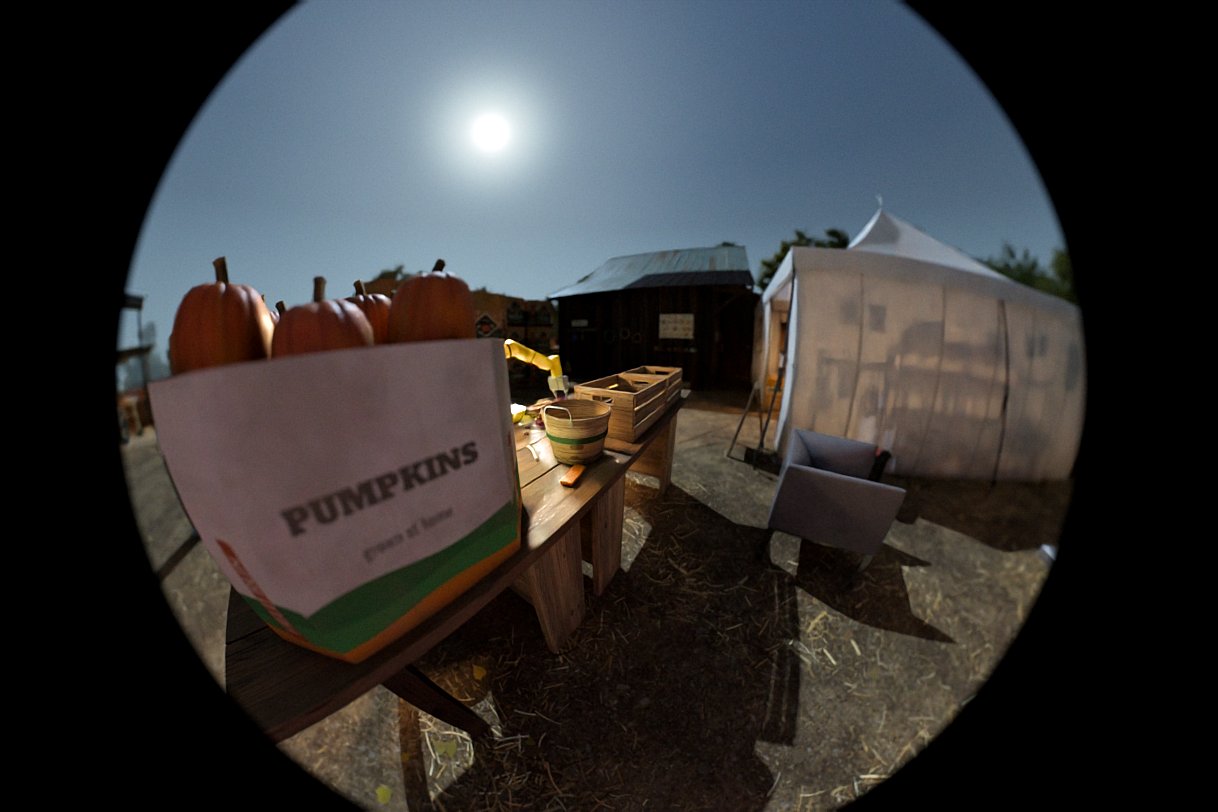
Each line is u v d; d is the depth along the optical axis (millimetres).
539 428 1198
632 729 397
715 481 2140
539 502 634
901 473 1521
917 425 1402
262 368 111
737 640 711
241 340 121
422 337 310
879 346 1595
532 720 417
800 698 348
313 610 113
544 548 490
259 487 100
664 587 1096
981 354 827
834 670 391
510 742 316
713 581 1089
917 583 522
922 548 700
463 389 338
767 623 752
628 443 1034
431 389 293
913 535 837
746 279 5207
